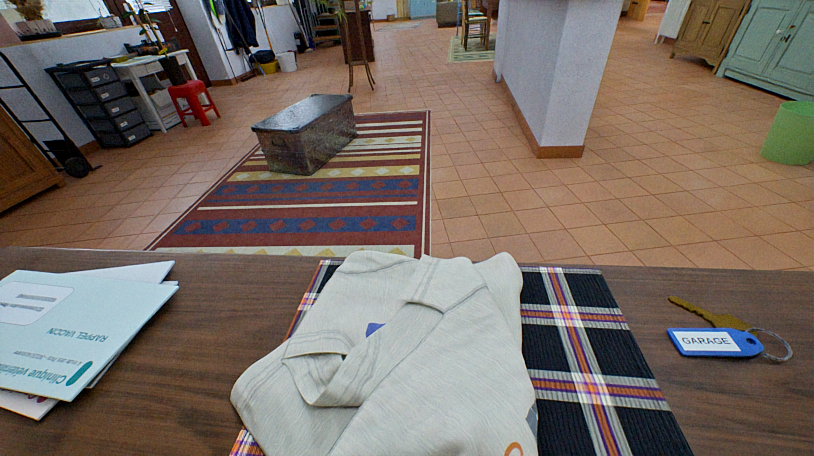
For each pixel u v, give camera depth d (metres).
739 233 1.451
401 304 0.267
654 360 0.227
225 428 0.214
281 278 0.325
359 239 1.640
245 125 3.317
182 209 2.040
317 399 0.198
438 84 3.995
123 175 2.549
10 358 0.260
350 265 0.316
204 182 2.326
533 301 0.272
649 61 4.044
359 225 1.738
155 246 1.738
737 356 0.221
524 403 0.184
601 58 1.781
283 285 0.316
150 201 2.162
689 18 3.744
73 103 2.842
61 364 0.251
